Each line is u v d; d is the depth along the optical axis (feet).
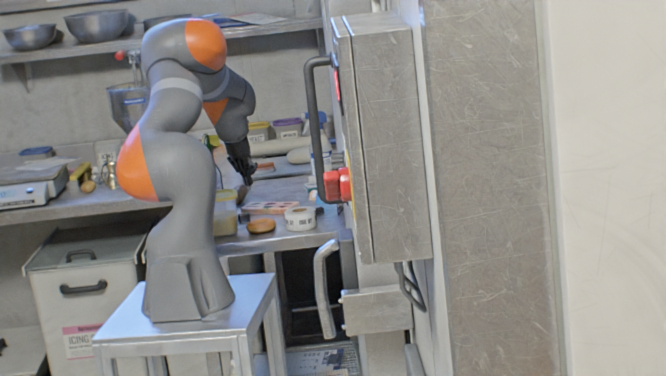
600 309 4.473
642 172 4.358
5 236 16.152
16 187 13.912
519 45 4.437
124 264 13.900
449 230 4.582
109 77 15.735
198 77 10.700
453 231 4.583
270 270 14.062
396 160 5.204
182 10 15.577
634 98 4.299
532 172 4.542
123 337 9.215
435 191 4.875
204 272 9.554
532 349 4.695
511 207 4.569
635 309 4.472
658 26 4.243
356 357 13.192
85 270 13.911
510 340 4.684
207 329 9.165
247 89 11.360
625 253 4.425
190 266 9.424
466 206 4.563
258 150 14.957
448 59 4.441
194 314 9.386
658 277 4.444
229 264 13.587
